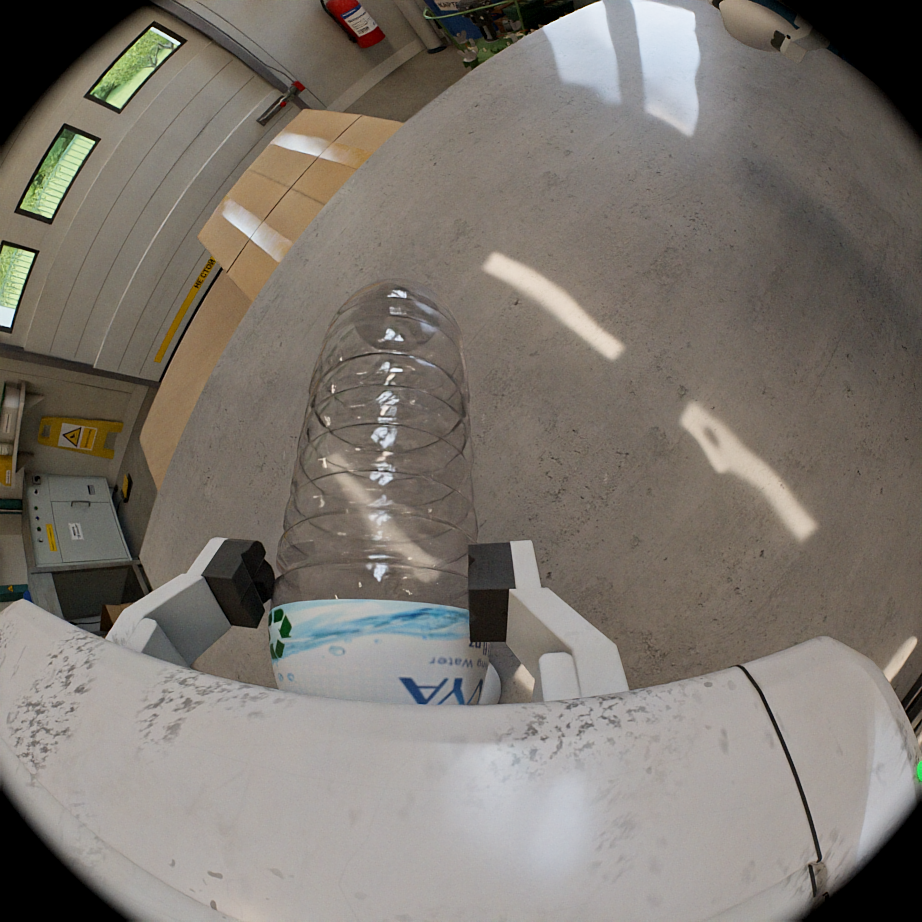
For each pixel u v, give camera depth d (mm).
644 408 262
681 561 248
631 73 259
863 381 193
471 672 88
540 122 296
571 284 283
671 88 244
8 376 954
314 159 661
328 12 811
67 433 1480
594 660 59
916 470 167
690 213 248
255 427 390
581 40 279
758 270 229
